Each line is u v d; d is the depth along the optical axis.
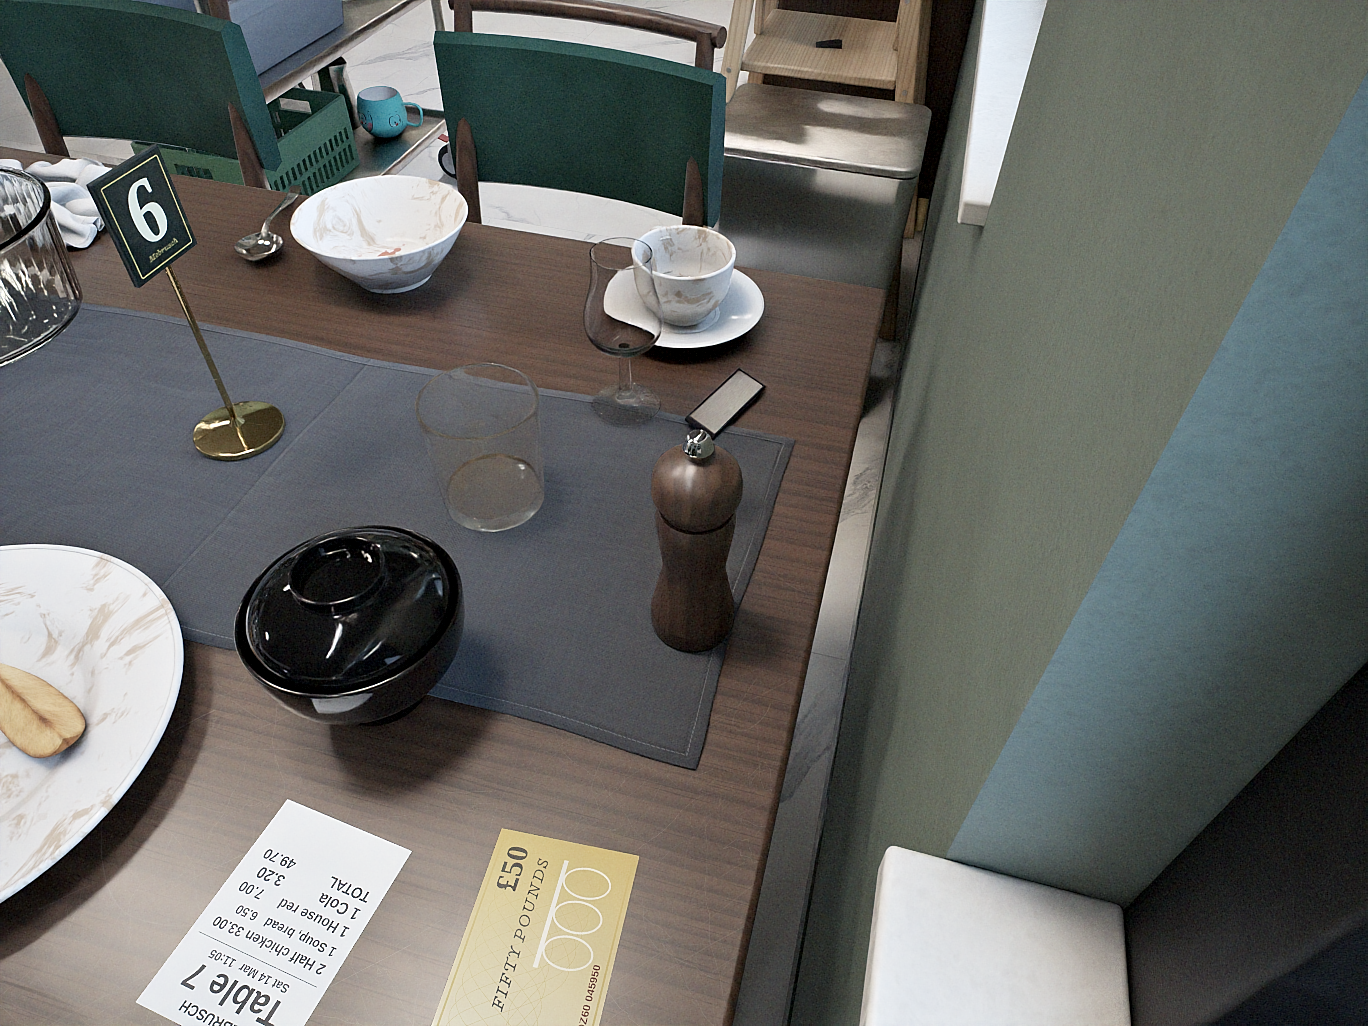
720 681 0.559
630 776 0.513
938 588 0.486
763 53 1.884
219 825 0.486
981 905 0.300
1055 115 0.418
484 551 0.628
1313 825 0.205
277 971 0.436
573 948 0.447
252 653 0.466
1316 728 0.212
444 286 0.865
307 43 1.981
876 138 1.538
